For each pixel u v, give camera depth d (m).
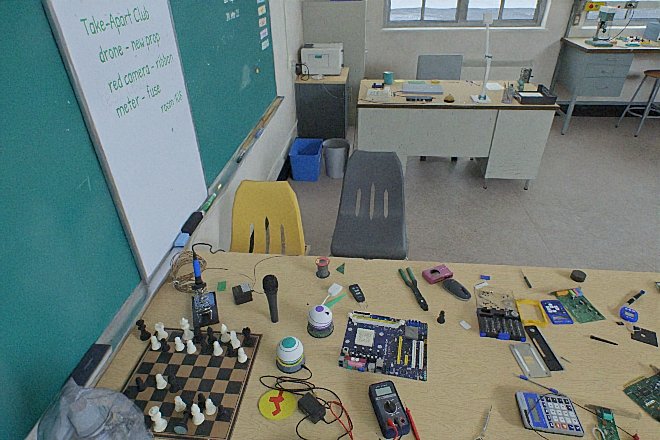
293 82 3.826
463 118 3.140
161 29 1.394
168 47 1.446
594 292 1.352
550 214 3.107
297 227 1.959
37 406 0.942
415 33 4.656
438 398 1.038
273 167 3.173
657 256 2.655
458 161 3.941
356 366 1.105
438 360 1.136
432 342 1.189
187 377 1.103
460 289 1.335
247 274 1.463
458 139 3.236
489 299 1.326
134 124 1.257
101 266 1.150
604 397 1.032
